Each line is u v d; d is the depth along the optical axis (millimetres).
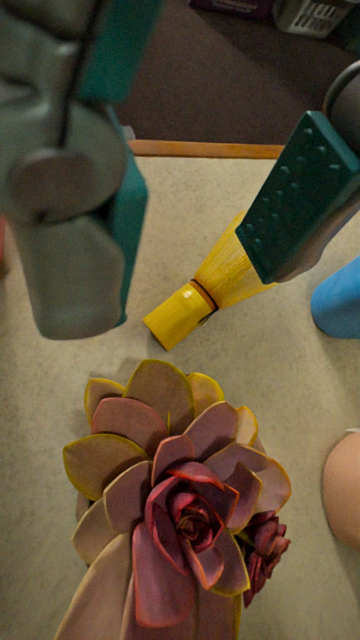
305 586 241
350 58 1963
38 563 200
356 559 258
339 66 1904
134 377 163
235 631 144
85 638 120
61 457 220
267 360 288
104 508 136
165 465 151
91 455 138
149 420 157
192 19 1652
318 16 1770
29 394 226
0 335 231
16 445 213
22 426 218
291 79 1741
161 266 284
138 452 151
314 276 331
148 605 118
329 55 1907
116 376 248
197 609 138
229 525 154
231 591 137
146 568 126
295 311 312
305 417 284
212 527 142
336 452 269
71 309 51
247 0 1672
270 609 230
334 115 62
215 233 310
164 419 172
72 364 241
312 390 293
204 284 257
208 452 172
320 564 249
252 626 225
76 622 118
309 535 253
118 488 133
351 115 58
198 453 170
